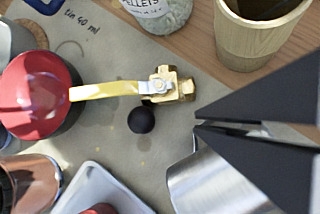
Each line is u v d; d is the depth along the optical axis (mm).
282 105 69
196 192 202
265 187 74
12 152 354
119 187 287
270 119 74
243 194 190
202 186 201
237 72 280
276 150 70
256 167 78
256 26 157
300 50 265
